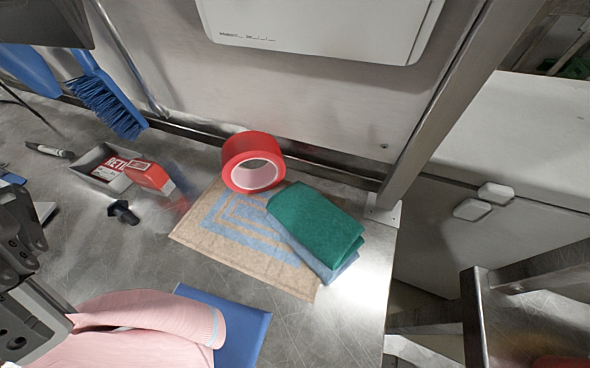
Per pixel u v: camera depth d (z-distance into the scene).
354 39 0.180
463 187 0.476
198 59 0.291
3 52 0.354
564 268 0.203
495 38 0.154
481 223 0.535
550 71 1.432
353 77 0.227
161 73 0.343
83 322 0.120
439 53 0.183
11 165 0.476
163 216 0.375
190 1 0.235
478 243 0.597
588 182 0.393
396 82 0.214
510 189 0.420
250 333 0.261
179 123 0.530
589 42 1.743
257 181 0.390
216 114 0.366
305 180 0.412
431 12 0.150
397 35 0.166
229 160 0.312
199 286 0.300
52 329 0.107
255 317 0.271
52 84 0.416
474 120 0.521
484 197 0.440
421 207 0.578
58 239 0.356
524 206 0.449
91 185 0.428
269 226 0.352
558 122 0.503
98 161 0.461
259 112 0.322
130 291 0.175
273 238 0.338
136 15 0.277
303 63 0.237
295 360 0.245
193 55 0.290
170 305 0.171
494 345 0.246
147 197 0.403
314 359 0.245
